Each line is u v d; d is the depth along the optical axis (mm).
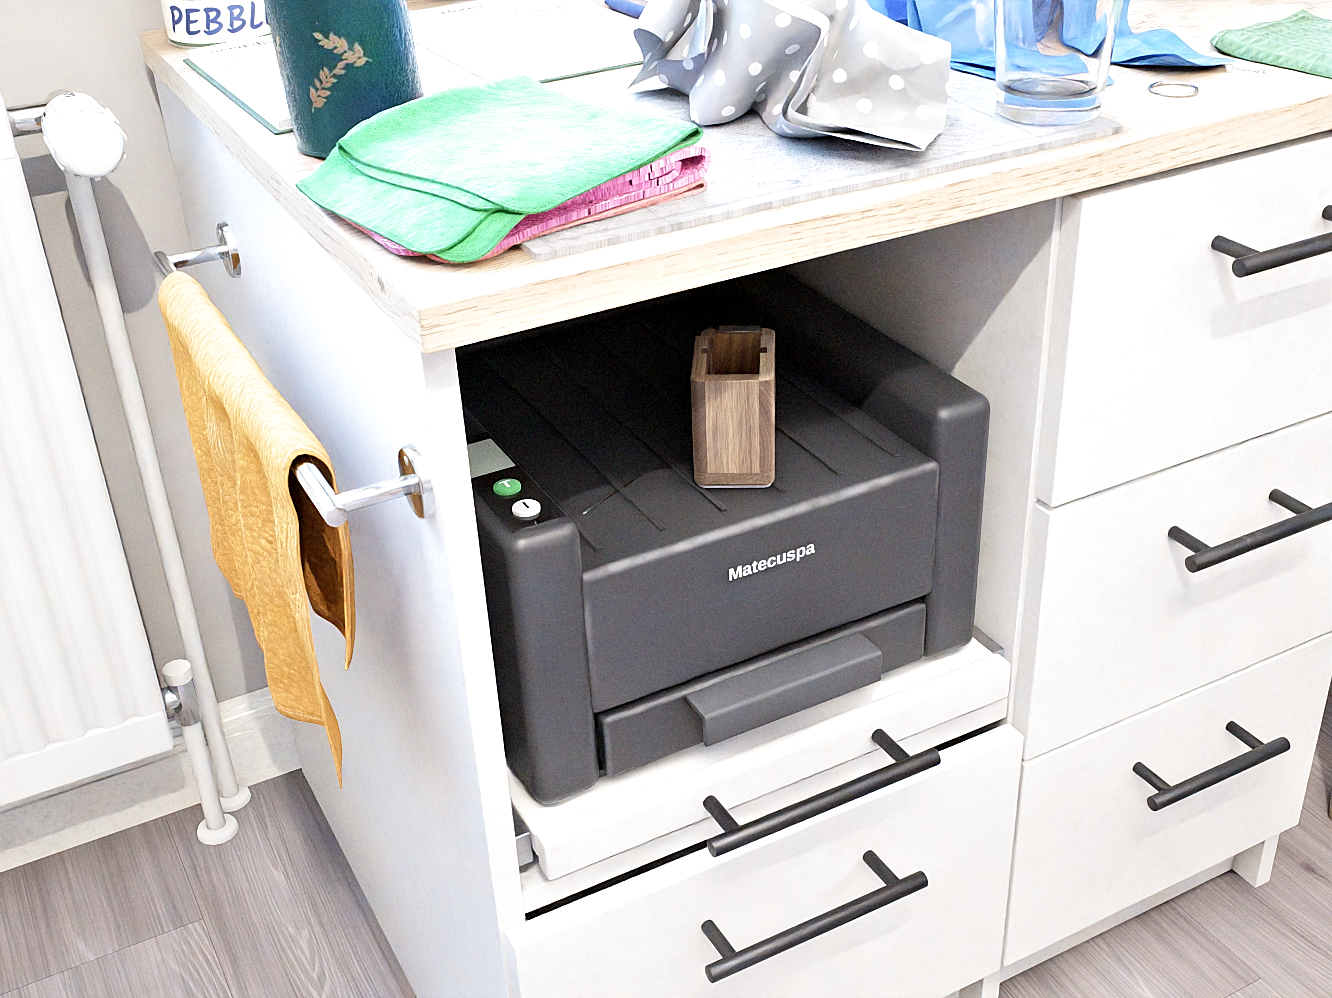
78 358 1306
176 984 1346
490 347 1141
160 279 1310
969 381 1033
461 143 810
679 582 915
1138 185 908
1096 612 1070
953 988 1196
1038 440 990
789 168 849
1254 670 1199
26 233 1142
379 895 1350
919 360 1021
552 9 1167
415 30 1137
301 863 1469
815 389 1068
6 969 1369
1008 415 1005
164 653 1471
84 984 1351
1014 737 1093
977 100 944
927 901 1128
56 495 1242
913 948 1146
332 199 812
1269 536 1054
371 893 1390
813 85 924
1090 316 936
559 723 919
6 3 1161
